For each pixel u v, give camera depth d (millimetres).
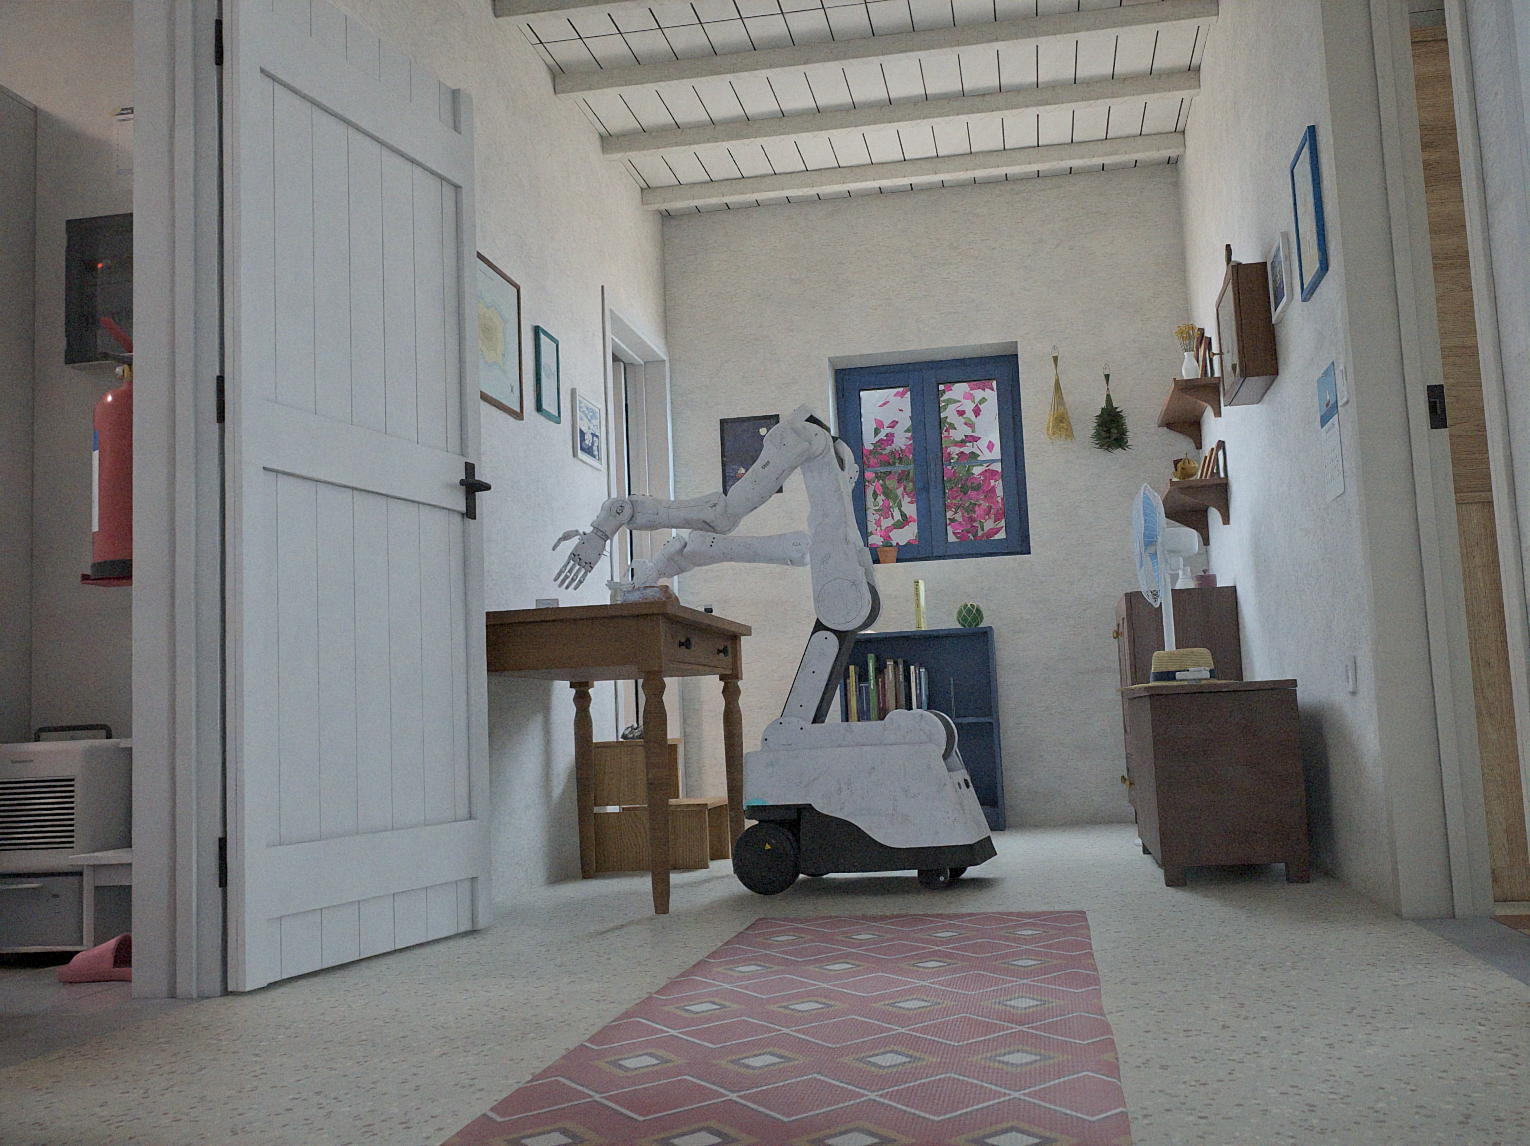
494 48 4616
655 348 6358
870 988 2511
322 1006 2602
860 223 6537
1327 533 3617
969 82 5433
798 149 5992
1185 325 5482
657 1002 2463
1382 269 3174
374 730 3199
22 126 3730
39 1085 2070
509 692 4384
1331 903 3338
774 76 5308
